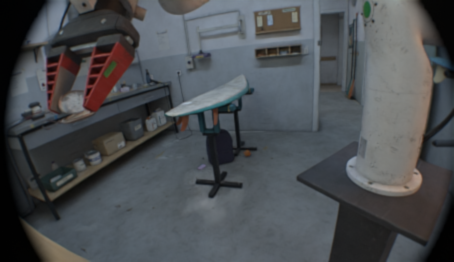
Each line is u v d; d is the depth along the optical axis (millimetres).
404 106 246
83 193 2003
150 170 2362
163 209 1689
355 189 309
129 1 236
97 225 1543
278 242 1271
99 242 1371
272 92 2928
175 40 3045
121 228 1503
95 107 199
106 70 195
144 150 2960
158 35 3089
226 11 2664
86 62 2426
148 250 1296
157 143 3176
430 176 304
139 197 1877
